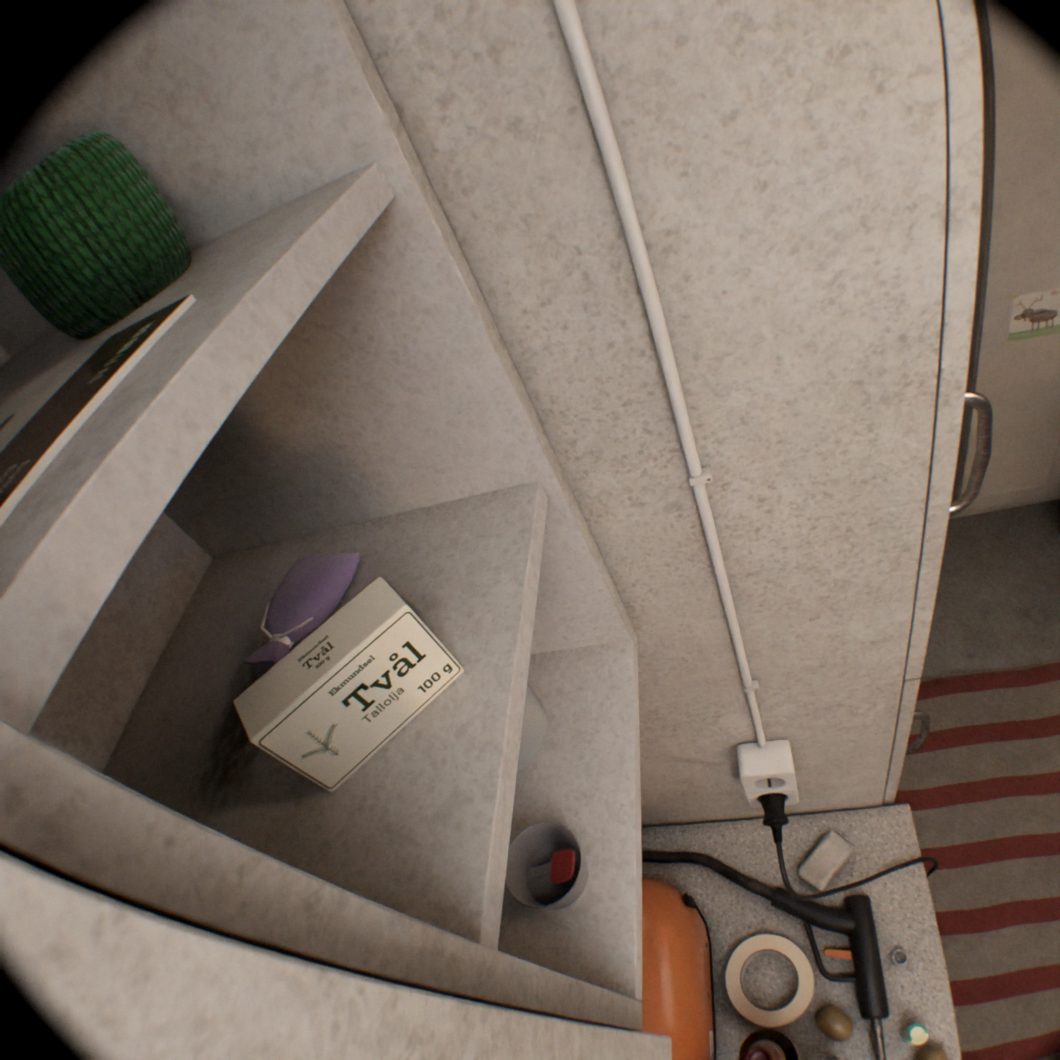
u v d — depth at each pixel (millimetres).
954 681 1835
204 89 244
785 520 463
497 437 391
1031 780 1579
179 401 146
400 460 410
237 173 274
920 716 774
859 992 737
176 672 415
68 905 73
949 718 1774
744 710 693
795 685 646
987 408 423
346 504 445
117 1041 72
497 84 262
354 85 246
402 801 288
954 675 1845
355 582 411
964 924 1420
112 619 403
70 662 368
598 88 254
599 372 376
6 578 104
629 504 459
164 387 143
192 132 258
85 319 233
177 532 470
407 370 357
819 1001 766
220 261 239
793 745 756
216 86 243
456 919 243
